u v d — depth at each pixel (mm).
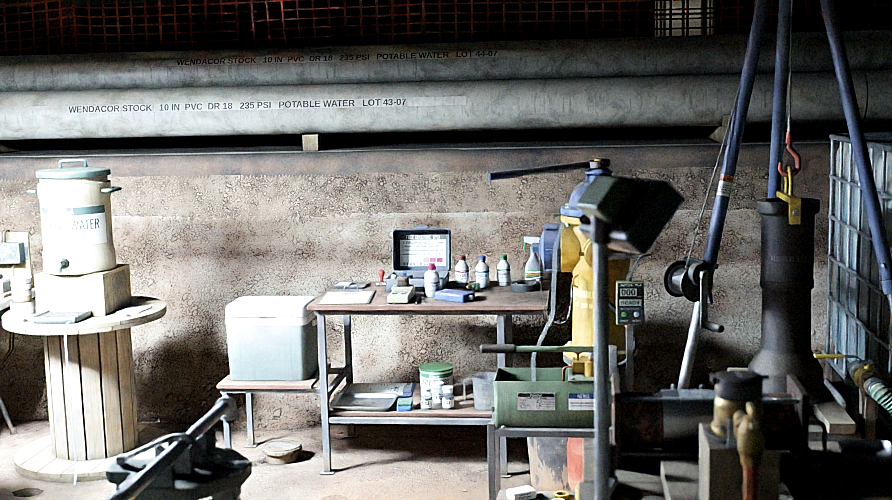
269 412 5585
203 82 6731
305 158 5918
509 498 3980
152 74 6748
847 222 4618
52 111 6345
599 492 1726
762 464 1907
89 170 4908
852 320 4641
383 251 5935
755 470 1825
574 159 5739
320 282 5975
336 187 5906
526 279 5117
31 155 6472
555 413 3824
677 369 5543
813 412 3995
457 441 5304
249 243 5974
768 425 2334
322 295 5000
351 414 4885
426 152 5864
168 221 6026
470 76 6540
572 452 4186
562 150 5775
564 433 3805
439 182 5847
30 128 6396
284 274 5996
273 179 5961
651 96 5943
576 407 3812
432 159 5829
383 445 5271
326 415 4866
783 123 4200
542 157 5757
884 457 2384
